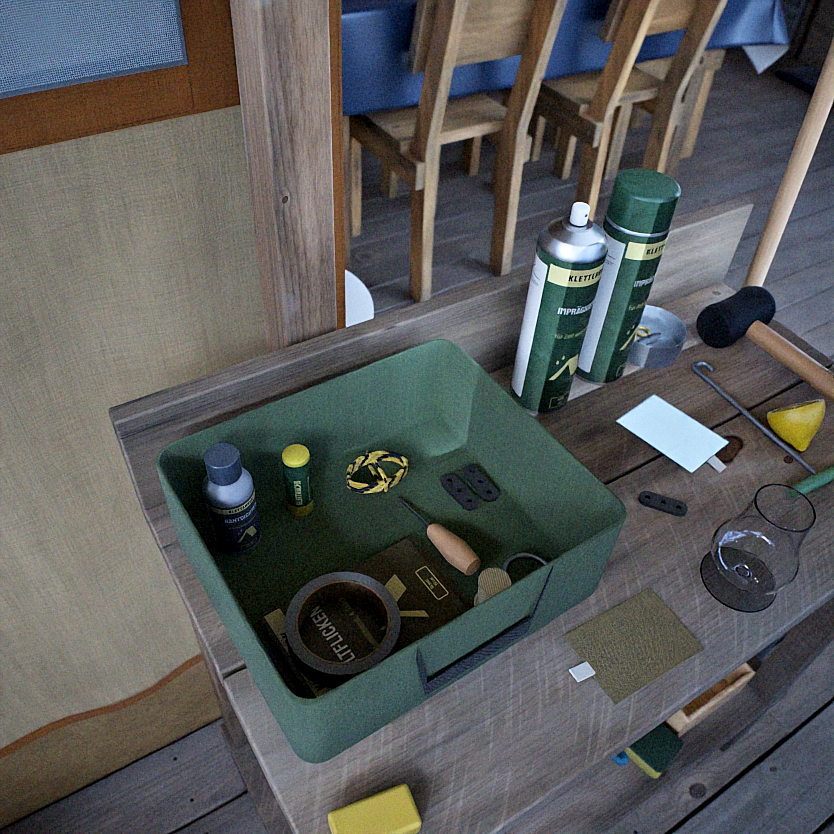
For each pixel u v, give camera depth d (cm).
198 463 64.4
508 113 196.4
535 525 70.8
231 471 59.7
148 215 64.1
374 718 54.2
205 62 58.3
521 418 67.0
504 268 225.4
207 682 121.0
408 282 224.2
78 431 75.2
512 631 58.0
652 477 76.3
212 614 63.0
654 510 73.3
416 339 75.0
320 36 53.4
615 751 57.5
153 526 68.9
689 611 65.5
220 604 58.0
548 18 171.7
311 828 51.7
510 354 85.5
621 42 193.8
